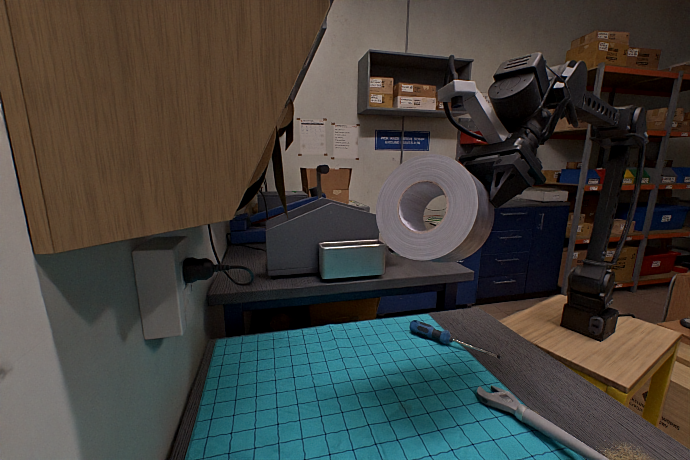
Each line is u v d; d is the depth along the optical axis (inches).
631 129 26.73
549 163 122.79
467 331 30.55
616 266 114.18
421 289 36.60
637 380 25.94
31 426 8.19
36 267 8.62
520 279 105.60
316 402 21.31
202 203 9.27
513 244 101.85
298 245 33.03
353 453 17.55
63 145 8.16
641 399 48.07
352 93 99.00
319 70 95.23
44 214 8.37
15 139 7.89
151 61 8.25
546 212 102.34
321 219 33.06
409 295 91.50
